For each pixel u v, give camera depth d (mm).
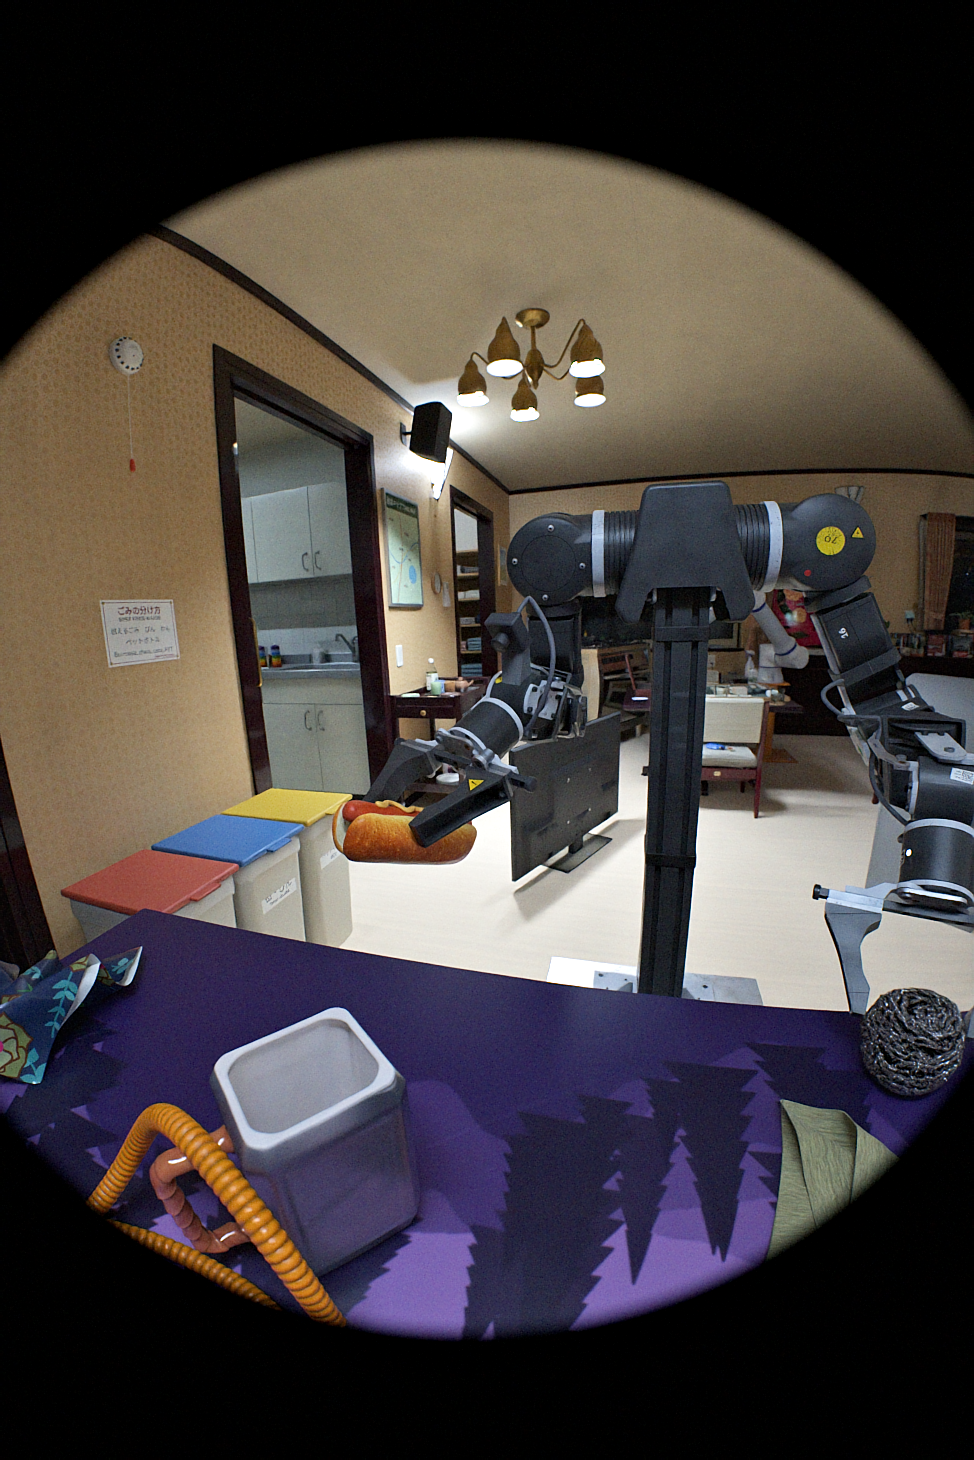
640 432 3559
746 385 2705
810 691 4465
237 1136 204
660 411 3155
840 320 1883
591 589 621
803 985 1463
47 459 1111
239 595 1777
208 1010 434
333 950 522
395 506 2862
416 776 507
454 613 3859
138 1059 374
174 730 1552
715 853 2378
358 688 3017
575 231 1501
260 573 3391
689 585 561
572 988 453
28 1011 349
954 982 1354
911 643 4262
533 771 2113
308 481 3469
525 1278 225
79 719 1255
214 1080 234
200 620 1632
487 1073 366
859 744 543
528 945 1773
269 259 1557
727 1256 220
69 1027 402
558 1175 285
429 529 3365
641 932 720
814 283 1635
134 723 1416
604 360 2474
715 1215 247
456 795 429
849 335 2001
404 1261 236
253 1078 258
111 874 1241
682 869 668
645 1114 322
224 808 1761
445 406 2809
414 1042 399
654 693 621
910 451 3570
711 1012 410
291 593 3704
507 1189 278
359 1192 224
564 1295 213
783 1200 245
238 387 1802
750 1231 232
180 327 1429
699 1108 322
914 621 4341
